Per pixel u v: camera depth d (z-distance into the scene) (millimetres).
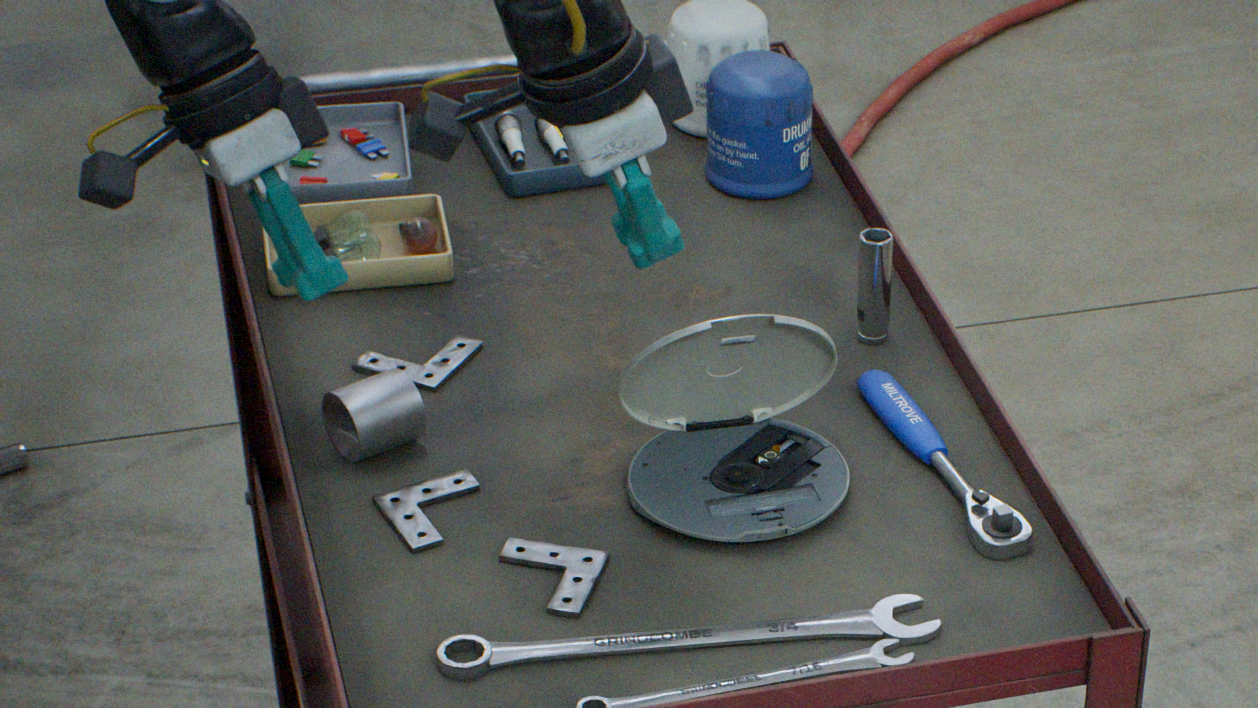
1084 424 3198
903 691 1463
